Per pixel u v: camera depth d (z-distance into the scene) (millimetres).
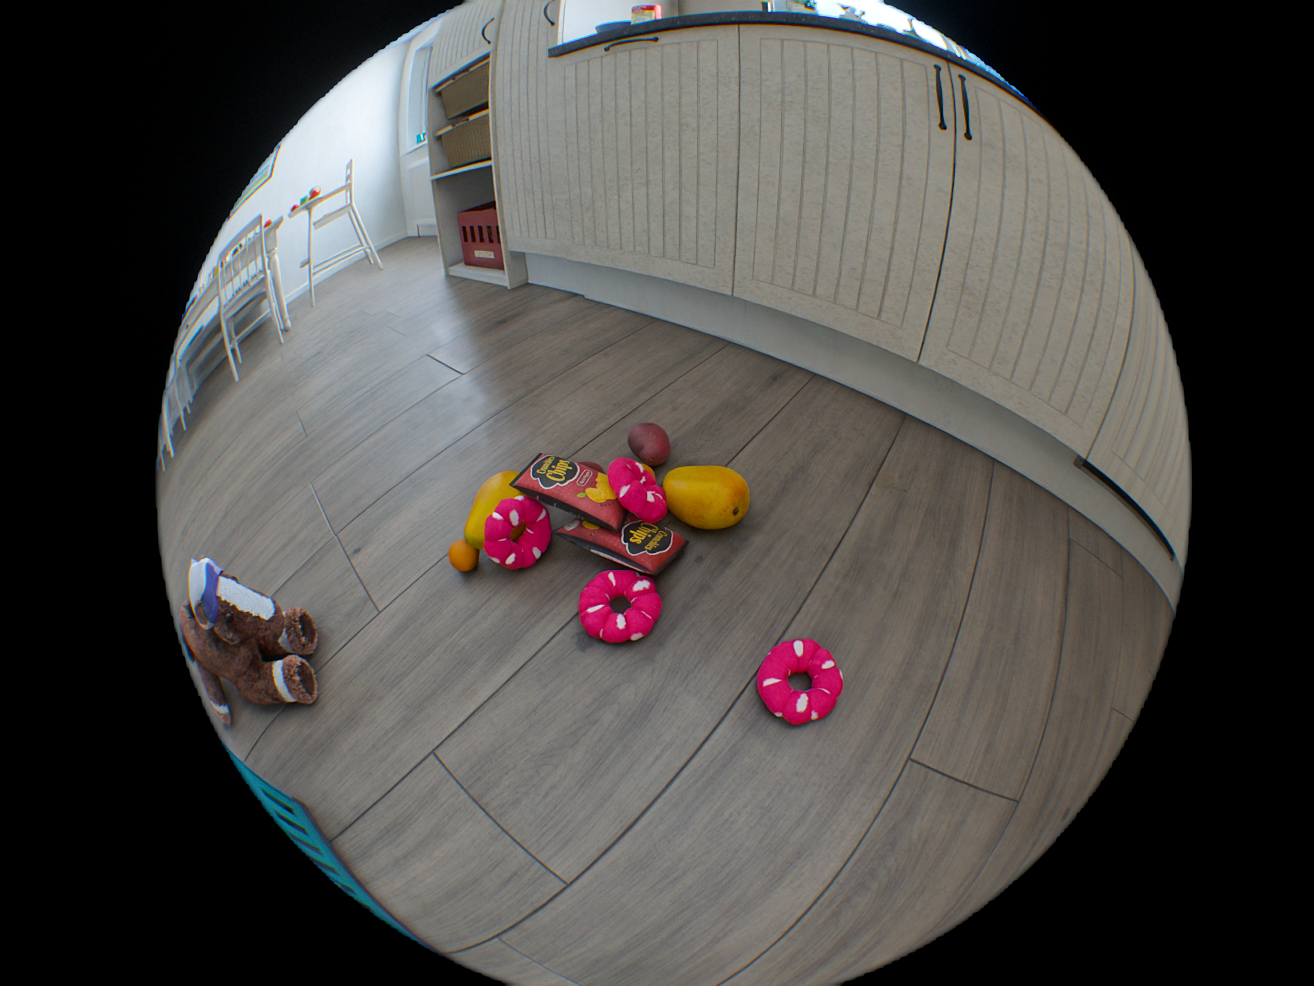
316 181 1852
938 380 847
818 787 424
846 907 289
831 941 247
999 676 490
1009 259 537
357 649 530
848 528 708
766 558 670
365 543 678
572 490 614
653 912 312
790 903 310
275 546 654
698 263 993
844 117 565
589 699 515
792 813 403
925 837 342
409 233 2970
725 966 238
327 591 597
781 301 923
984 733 431
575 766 450
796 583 637
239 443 937
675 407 943
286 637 462
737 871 352
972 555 655
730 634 582
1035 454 753
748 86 620
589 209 1078
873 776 423
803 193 733
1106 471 565
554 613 603
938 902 242
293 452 877
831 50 456
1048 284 501
